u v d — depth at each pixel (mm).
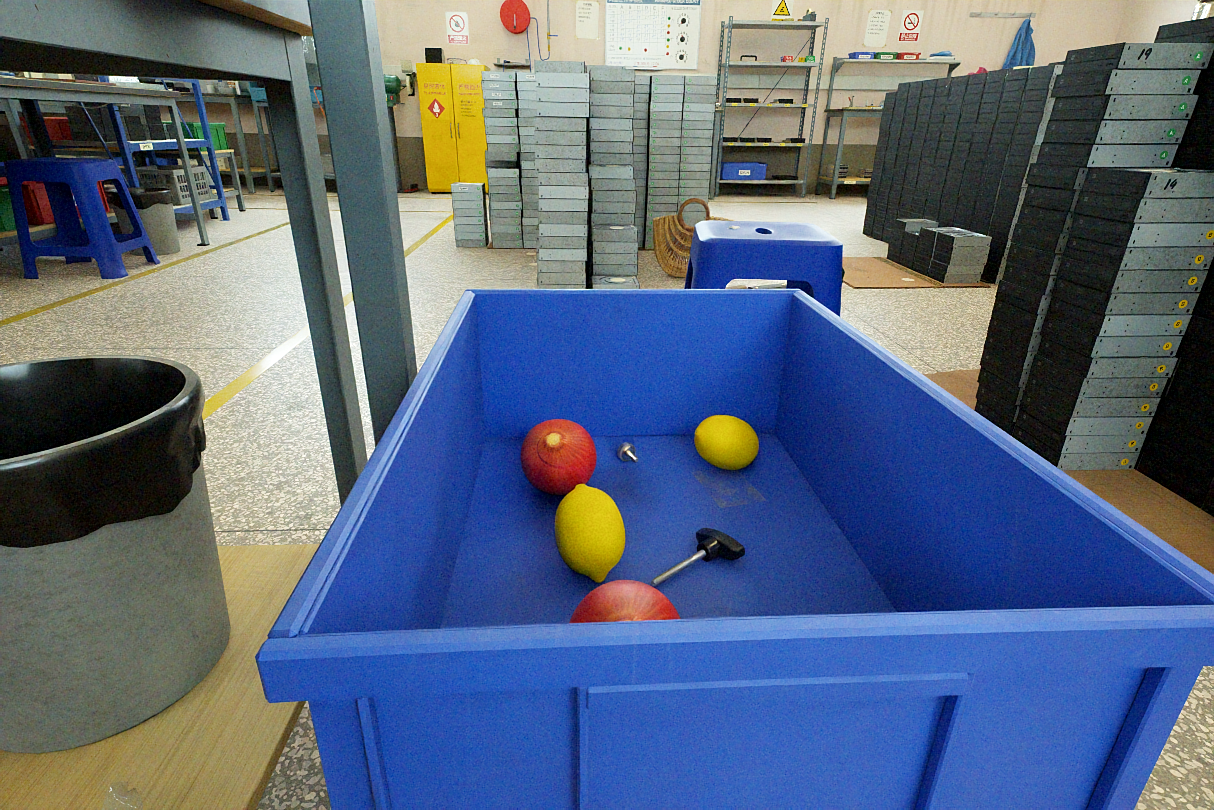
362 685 217
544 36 6208
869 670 231
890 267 3343
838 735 256
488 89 3375
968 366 1999
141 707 567
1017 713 257
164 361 617
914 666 231
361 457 757
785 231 1399
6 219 2788
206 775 530
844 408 557
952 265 2983
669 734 249
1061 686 253
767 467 671
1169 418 1317
